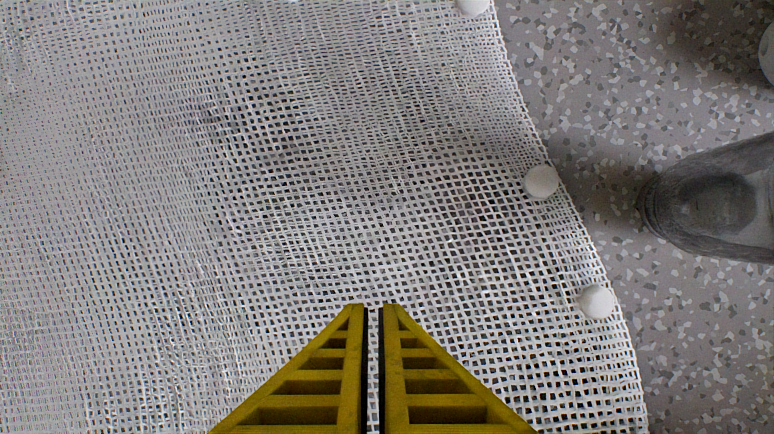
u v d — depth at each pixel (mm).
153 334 235
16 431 244
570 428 219
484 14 222
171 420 233
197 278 234
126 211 237
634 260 219
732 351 215
